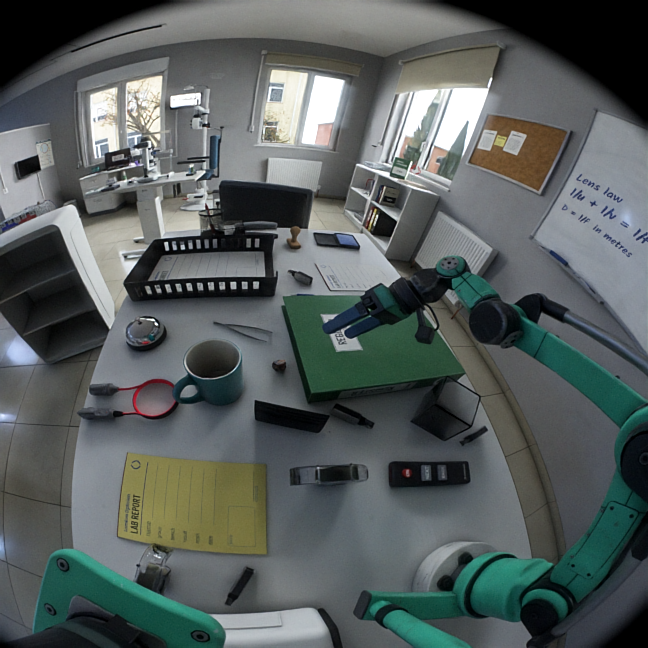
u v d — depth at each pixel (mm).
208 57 1039
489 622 175
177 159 2576
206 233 763
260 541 276
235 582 219
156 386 400
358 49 1068
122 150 2086
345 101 2084
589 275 750
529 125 589
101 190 1224
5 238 541
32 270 823
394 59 1093
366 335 489
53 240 848
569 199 679
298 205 886
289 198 865
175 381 411
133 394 383
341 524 306
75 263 811
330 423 405
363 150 2736
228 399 382
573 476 856
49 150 1437
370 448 385
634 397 90
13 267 779
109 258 1876
